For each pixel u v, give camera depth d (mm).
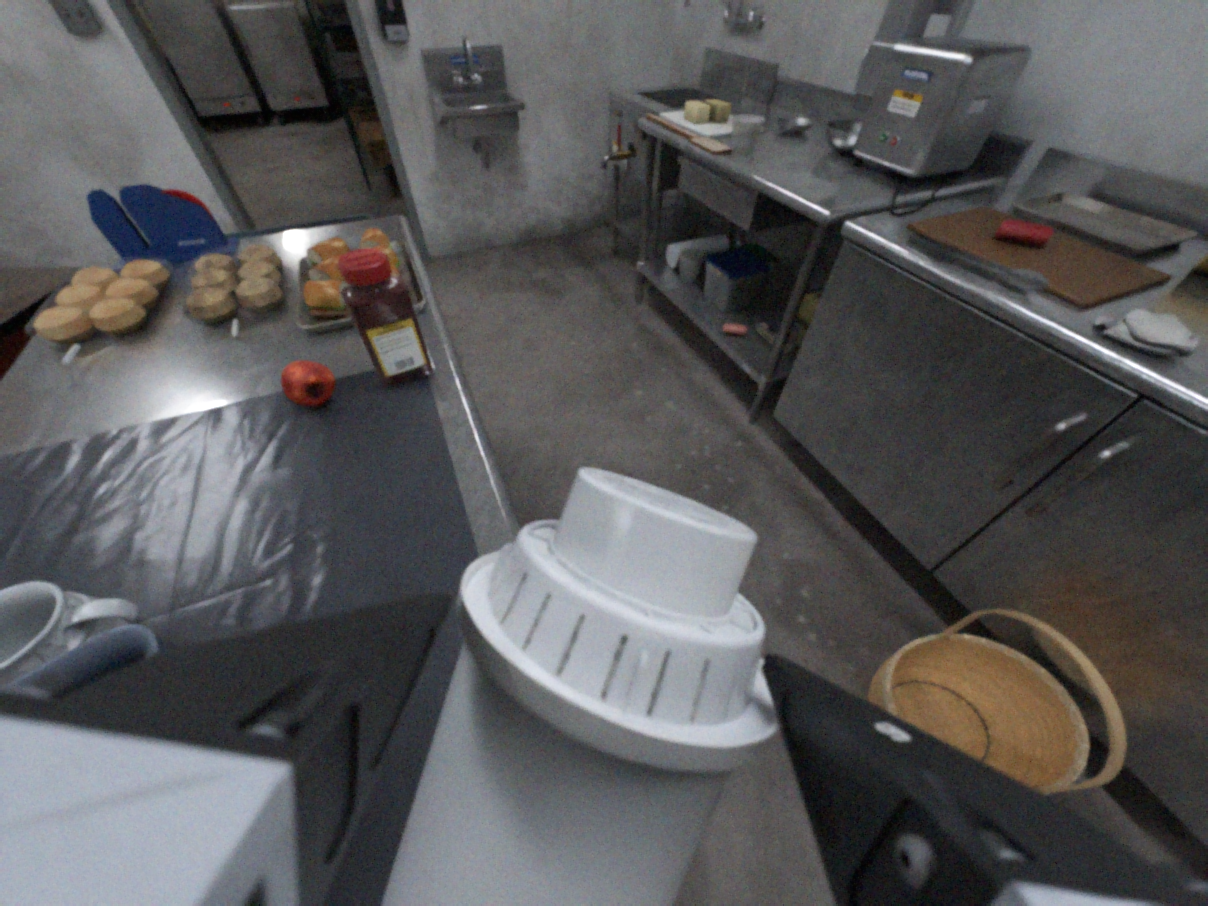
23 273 1267
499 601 116
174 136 2205
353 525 572
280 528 569
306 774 53
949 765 79
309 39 5590
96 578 524
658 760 88
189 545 553
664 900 108
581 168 3041
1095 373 861
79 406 725
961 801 71
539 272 2911
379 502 596
